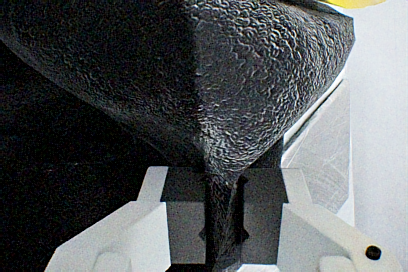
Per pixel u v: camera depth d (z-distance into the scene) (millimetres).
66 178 114
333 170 263
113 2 70
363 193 498
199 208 83
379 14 268
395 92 316
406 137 350
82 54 74
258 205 82
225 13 72
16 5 69
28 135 113
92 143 127
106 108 87
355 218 579
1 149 103
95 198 113
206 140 83
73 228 104
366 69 321
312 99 84
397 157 384
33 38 73
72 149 120
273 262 89
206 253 96
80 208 109
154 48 72
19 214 102
